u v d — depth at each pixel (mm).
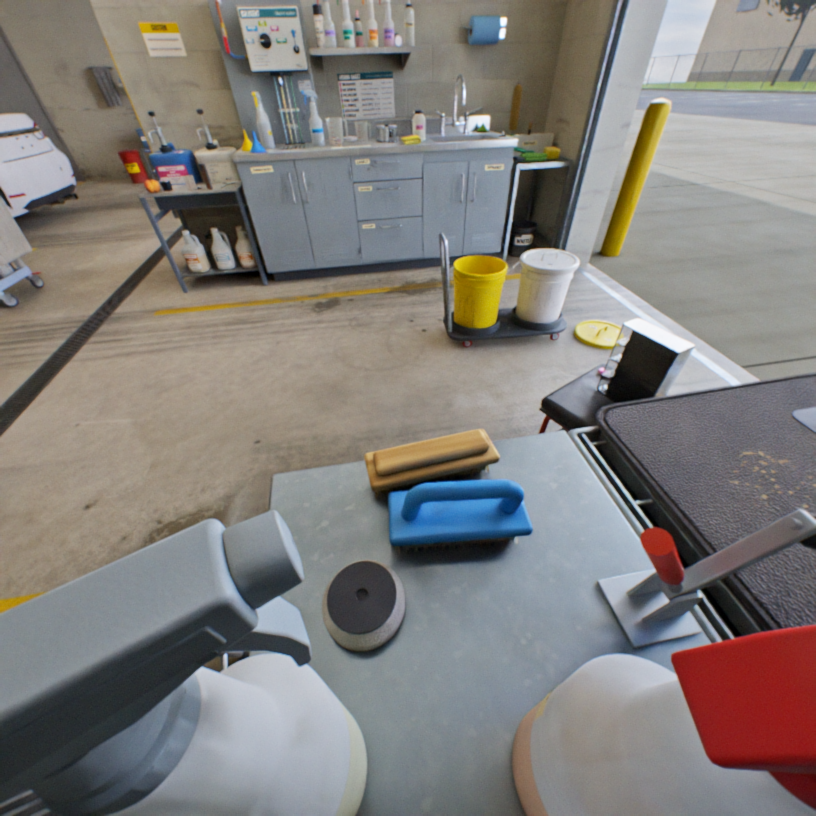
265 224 2714
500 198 2877
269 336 2424
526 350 2218
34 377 2150
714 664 90
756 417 524
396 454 436
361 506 442
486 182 2783
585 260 3197
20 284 3199
